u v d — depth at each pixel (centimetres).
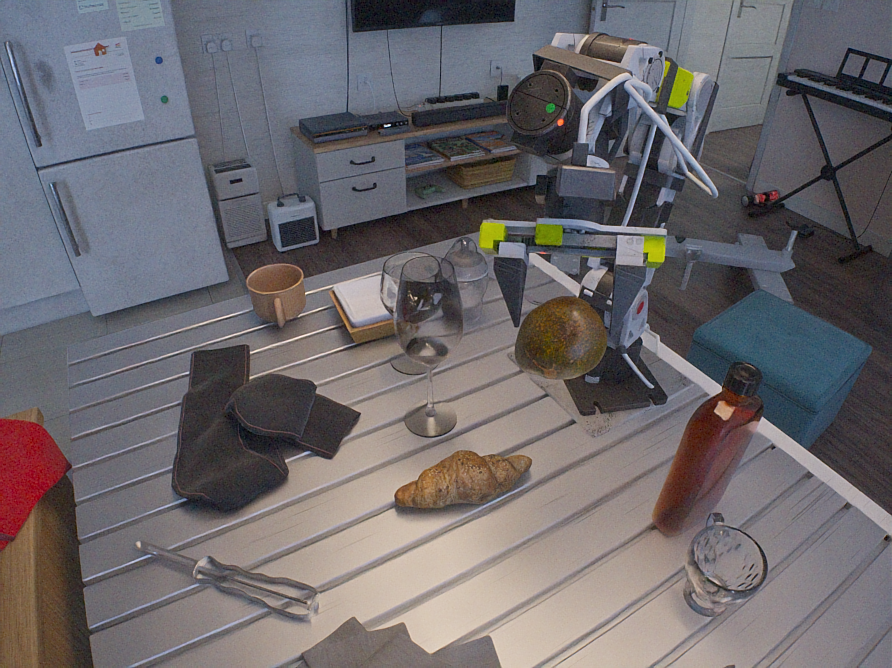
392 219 308.0
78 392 77.4
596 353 46.9
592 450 70.5
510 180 329.5
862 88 258.2
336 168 263.8
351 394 78.4
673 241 249.0
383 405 76.7
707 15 384.2
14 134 181.6
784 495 65.6
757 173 345.6
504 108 297.0
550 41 335.9
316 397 75.4
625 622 52.4
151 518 62.2
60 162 188.5
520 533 60.8
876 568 55.5
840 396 160.0
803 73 281.2
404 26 278.6
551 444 71.3
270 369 82.4
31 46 164.4
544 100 43.6
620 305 47.9
